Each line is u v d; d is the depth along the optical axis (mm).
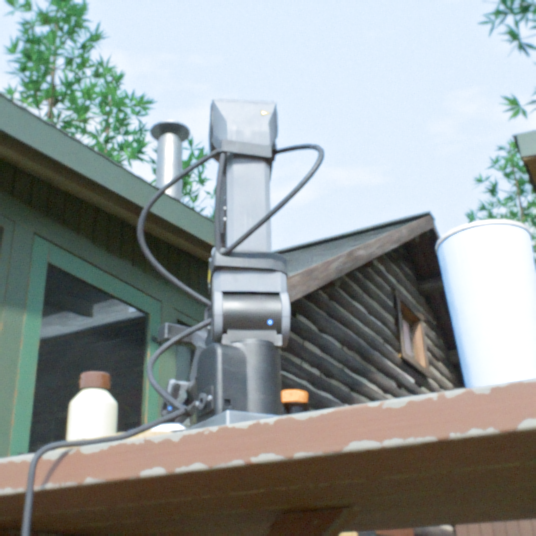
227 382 731
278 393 755
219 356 738
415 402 560
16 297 2799
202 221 3696
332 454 578
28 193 3050
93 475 680
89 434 1340
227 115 887
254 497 796
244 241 815
